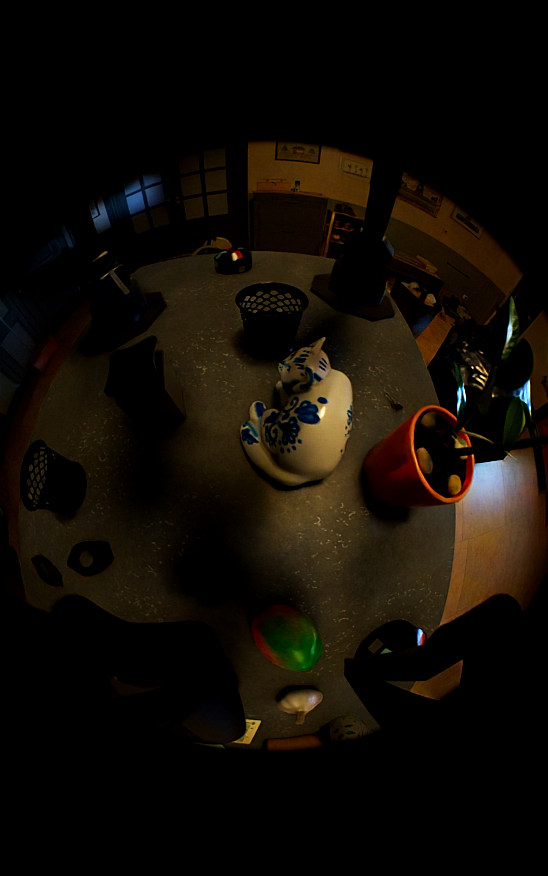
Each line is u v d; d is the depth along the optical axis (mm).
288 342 287
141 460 250
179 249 1819
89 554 200
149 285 407
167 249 1774
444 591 190
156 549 214
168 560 211
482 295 1339
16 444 1020
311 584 207
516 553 778
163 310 354
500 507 956
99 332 331
